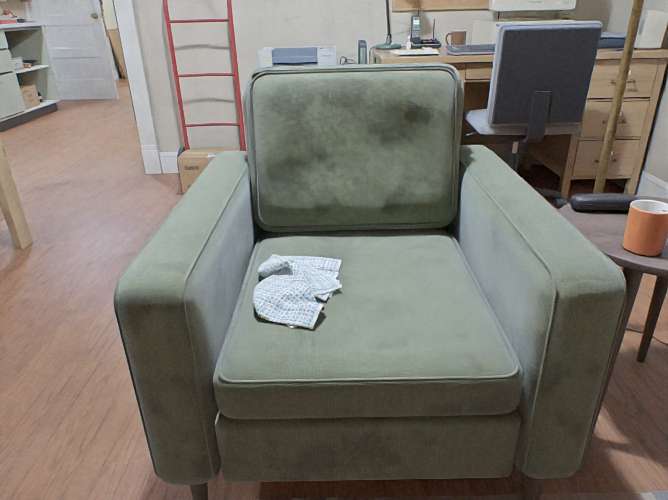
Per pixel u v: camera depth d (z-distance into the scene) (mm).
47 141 4254
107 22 7789
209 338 896
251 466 961
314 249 1245
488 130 2337
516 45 2104
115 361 1558
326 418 923
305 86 1220
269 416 868
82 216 2672
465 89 3042
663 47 2518
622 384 1412
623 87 1306
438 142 1257
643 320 1690
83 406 1383
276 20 2960
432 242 1282
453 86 1247
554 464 931
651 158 2632
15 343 1655
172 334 808
